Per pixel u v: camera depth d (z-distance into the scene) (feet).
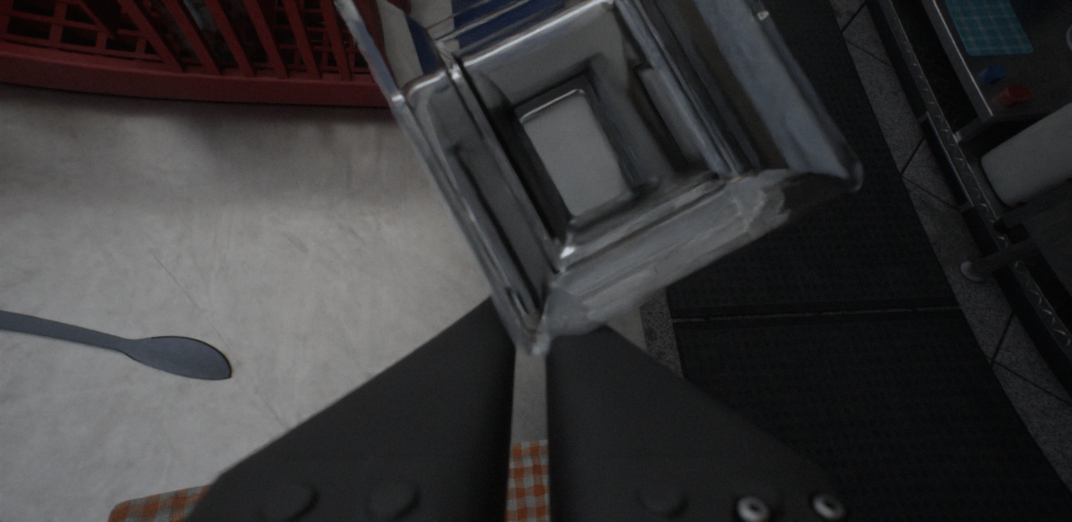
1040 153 5.127
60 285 1.347
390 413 0.219
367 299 1.430
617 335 0.304
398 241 1.510
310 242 1.472
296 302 1.401
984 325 5.143
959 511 4.385
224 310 1.369
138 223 1.430
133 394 1.270
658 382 0.249
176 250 1.414
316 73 1.549
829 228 5.328
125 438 1.235
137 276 1.375
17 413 1.239
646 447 0.199
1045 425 4.814
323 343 1.368
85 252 1.384
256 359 1.332
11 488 1.191
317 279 1.433
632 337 1.493
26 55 1.468
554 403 0.247
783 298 4.933
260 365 1.327
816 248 5.210
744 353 4.656
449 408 0.223
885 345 4.885
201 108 1.592
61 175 1.456
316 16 1.748
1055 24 5.882
